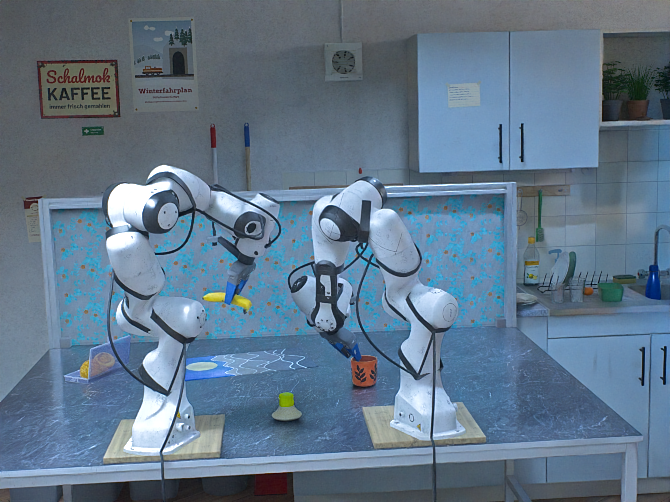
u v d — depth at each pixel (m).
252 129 4.235
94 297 3.578
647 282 4.173
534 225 4.377
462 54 3.925
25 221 4.235
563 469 3.962
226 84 4.197
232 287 2.717
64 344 3.558
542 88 3.968
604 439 2.441
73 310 3.579
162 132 4.212
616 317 3.874
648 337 3.896
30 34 4.112
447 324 2.419
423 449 2.405
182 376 2.294
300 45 4.191
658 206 4.400
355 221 2.372
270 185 4.279
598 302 3.957
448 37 3.911
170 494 4.157
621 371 3.912
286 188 4.278
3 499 4.206
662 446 3.974
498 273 3.692
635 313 3.877
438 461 2.424
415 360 2.482
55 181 4.216
